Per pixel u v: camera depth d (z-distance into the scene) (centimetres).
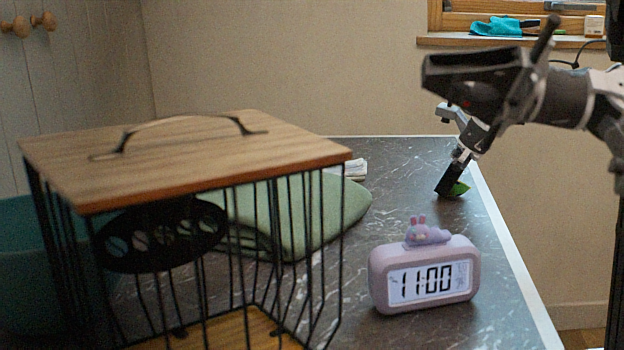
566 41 181.3
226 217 70.8
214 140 58.7
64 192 45.1
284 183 102.5
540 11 197.6
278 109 172.9
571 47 182.2
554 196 198.8
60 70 117.0
